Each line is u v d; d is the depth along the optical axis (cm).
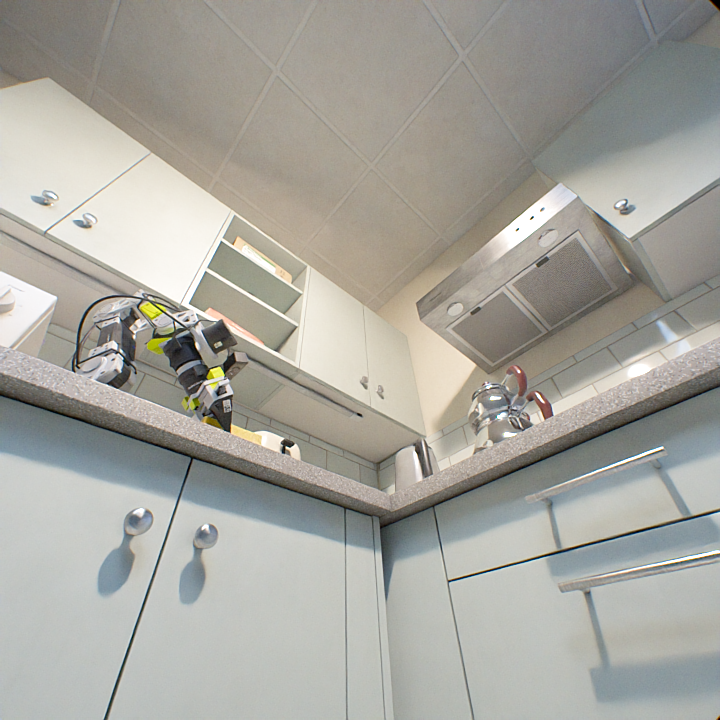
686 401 50.1
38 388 45.0
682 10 147.9
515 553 57.9
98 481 47.0
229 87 162.8
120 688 38.2
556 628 49.4
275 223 209.7
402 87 164.6
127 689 38.5
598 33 153.5
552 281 118.9
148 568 45.5
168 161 183.8
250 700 45.1
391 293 247.4
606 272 117.0
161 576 45.9
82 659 37.5
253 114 170.7
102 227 102.6
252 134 176.3
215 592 49.1
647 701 40.2
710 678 37.4
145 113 169.0
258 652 48.6
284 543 60.1
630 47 157.1
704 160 89.9
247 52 154.4
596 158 118.2
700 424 47.8
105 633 39.7
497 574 58.5
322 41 152.6
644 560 45.8
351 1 144.3
